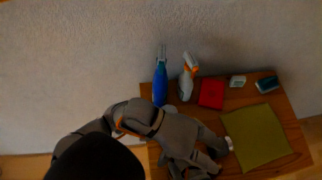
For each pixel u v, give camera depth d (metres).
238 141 0.801
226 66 0.958
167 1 0.640
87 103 1.043
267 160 0.761
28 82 0.842
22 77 0.809
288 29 0.799
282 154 0.773
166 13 0.679
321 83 1.241
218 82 0.936
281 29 0.796
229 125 0.835
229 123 0.840
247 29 0.780
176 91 0.917
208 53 0.869
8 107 0.963
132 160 0.262
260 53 0.910
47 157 1.531
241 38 0.818
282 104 0.900
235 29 0.774
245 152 0.778
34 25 0.622
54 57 0.756
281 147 0.789
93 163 0.236
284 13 0.725
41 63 0.768
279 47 0.890
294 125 0.846
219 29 0.766
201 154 0.447
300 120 1.736
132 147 1.594
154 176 0.731
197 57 0.881
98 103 1.057
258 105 0.887
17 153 1.467
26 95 0.911
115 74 0.895
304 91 1.294
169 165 0.601
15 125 1.118
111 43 0.751
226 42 0.828
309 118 1.747
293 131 0.831
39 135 1.259
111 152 0.254
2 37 0.626
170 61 0.879
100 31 0.698
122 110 0.456
